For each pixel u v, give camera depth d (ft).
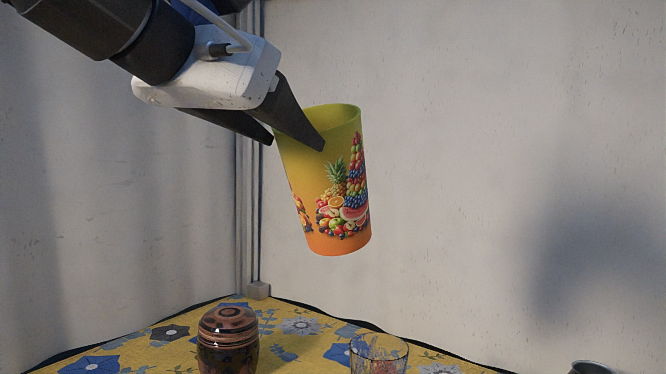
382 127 3.294
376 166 3.366
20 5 0.799
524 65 2.685
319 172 1.339
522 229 2.792
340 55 3.398
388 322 3.382
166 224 3.465
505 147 2.797
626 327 2.553
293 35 3.628
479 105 2.894
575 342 2.715
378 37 3.230
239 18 3.678
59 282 2.925
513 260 2.845
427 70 3.025
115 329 3.185
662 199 2.391
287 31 3.649
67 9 0.801
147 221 3.309
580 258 2.645
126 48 0.917
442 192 3.075
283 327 3.429
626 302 2.542
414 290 3.248
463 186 3.002
